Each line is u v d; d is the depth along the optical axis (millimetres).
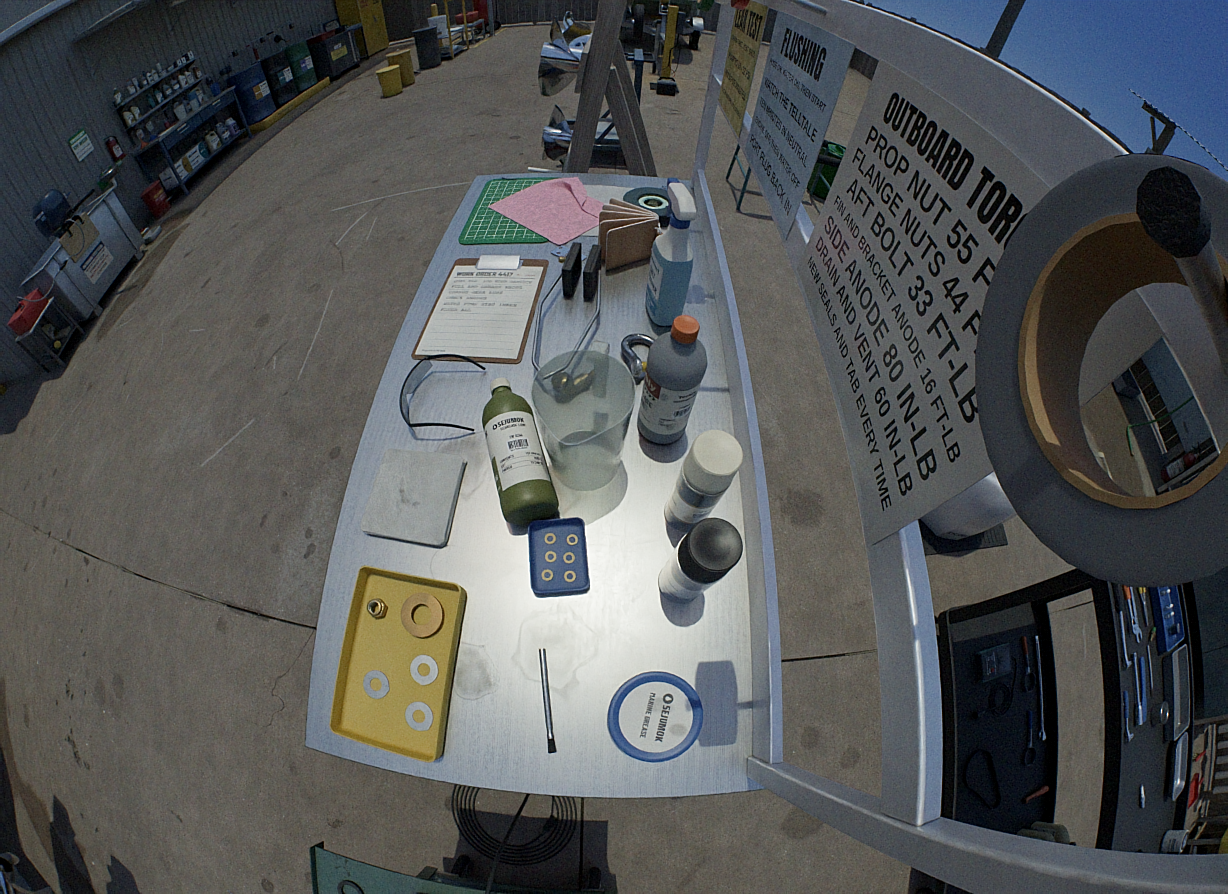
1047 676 1076
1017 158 137
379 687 526
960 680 1112
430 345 804
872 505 321
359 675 530
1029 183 135
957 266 211
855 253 337
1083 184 64
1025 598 851
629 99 1855
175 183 2793
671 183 643
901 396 285
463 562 625
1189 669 439
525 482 600
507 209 1031
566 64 1252
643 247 919
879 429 315
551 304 870
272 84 3571
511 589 612
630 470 708
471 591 607
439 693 532
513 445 624
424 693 530
